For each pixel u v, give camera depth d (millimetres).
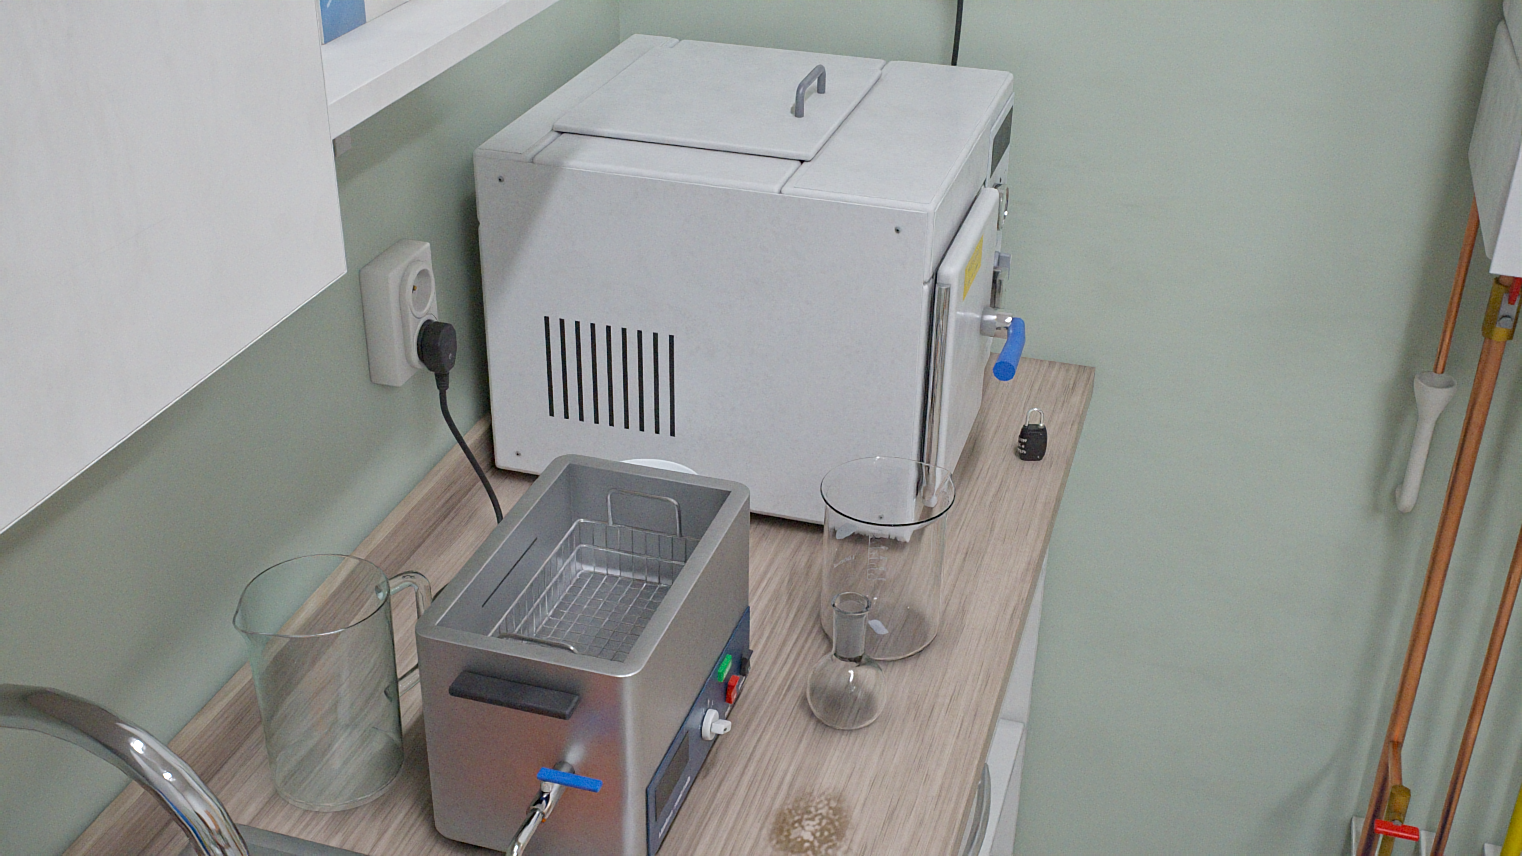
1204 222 1876
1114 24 1805
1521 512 1923
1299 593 2056
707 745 1324
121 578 1212
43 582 1129
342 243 798
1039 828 2347
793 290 1526
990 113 1684
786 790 1325
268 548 1400
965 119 1655
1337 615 2054
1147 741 2225
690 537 1357
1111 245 1921
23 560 1106
